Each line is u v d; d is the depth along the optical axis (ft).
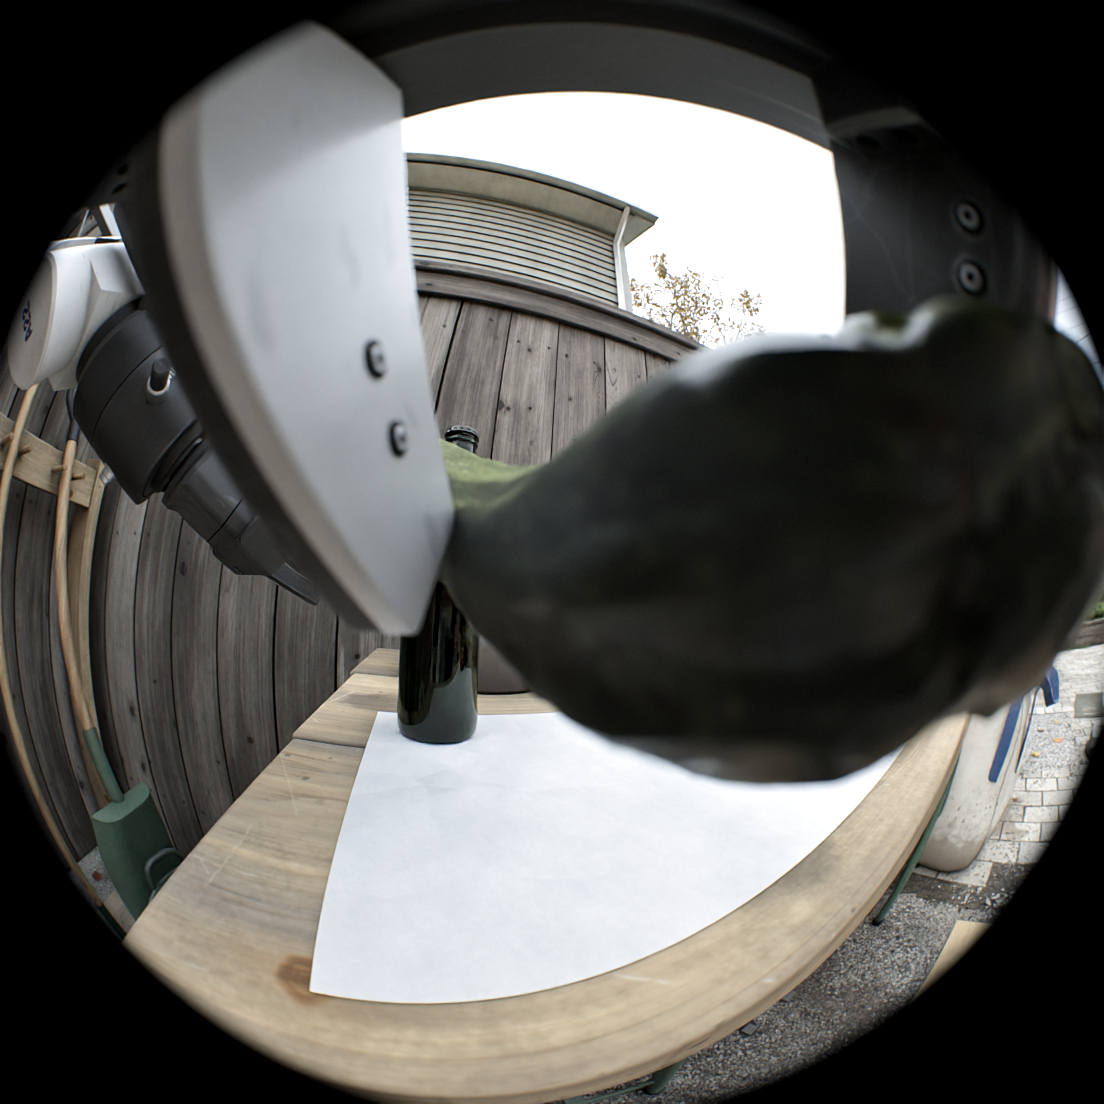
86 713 0.562
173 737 1.281
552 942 0.181
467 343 2.455
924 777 0.278
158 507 1.489
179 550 1.544
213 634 1.581
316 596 0.706
